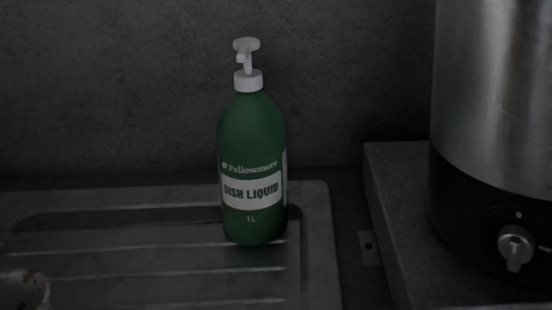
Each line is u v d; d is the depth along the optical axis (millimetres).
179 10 661
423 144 660
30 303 401
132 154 708
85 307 468
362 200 641
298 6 670
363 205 630
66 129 692
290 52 685
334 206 628
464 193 419
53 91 677
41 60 665
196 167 720
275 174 540
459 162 419
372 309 461
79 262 533
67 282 504
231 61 683
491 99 381
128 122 695
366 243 550
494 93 378
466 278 413
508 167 382
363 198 646
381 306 465
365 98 710
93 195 653
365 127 721
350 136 723
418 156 626
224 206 554
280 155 543
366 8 677
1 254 547
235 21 670
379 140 728
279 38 679
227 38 675
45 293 371
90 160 706
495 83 376
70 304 475
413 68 703
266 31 676
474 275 416
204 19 666
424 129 728
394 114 719
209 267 524
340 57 692
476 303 386
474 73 390
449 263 431
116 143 702
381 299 473
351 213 613
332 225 584
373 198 577
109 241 568
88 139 698
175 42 671
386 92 710
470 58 392
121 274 511
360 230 579
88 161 706
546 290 392
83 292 490
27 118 684
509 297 391
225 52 679
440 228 458
